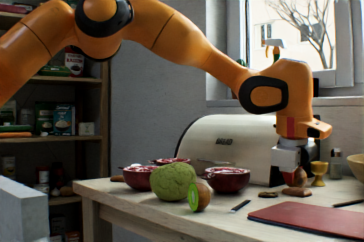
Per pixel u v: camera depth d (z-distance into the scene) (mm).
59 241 1997
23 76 765
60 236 2004
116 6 756
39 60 776
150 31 827
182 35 827
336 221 601
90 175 2324
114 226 2119
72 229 2340
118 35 810
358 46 1199
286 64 841
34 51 758
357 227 559
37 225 218
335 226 573
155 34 827
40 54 771
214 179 868
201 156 1143
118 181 1023
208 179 853
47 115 2062
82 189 970
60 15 784
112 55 902
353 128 1099
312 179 1054
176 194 775
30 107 2161
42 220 220
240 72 959
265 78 840
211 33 1590
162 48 840
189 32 833
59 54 2280
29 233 214
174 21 827
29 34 751
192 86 1634
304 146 866
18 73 754
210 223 640
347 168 1112
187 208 745
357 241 516
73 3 2155
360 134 1082
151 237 814
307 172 1068
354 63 1212
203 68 950
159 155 1805
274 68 852
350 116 1107
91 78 2061
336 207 725
